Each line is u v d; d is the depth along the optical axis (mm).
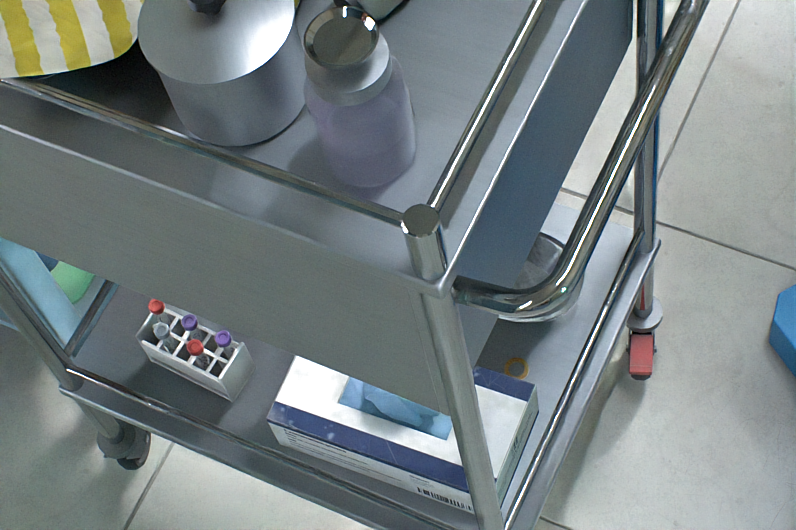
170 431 1582
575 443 1781
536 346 1570
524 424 1482
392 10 1030
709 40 2013
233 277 1112
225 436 1518
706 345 1815
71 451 1865
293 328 1149
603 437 1780
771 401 1772
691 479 1742
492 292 972
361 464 1504
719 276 1854
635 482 1749
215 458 1568
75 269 1771
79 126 1021
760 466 1738
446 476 1447
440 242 901
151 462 1843
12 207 1207
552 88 1111
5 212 1226
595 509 1741
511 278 1189
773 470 1734
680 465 1751
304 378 1514
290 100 979
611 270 1599
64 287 1762
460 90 993
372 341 1095
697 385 1793
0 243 1501
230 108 954
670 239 1886
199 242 1082
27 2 1036
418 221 888
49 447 1871
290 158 986
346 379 1507
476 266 1084
